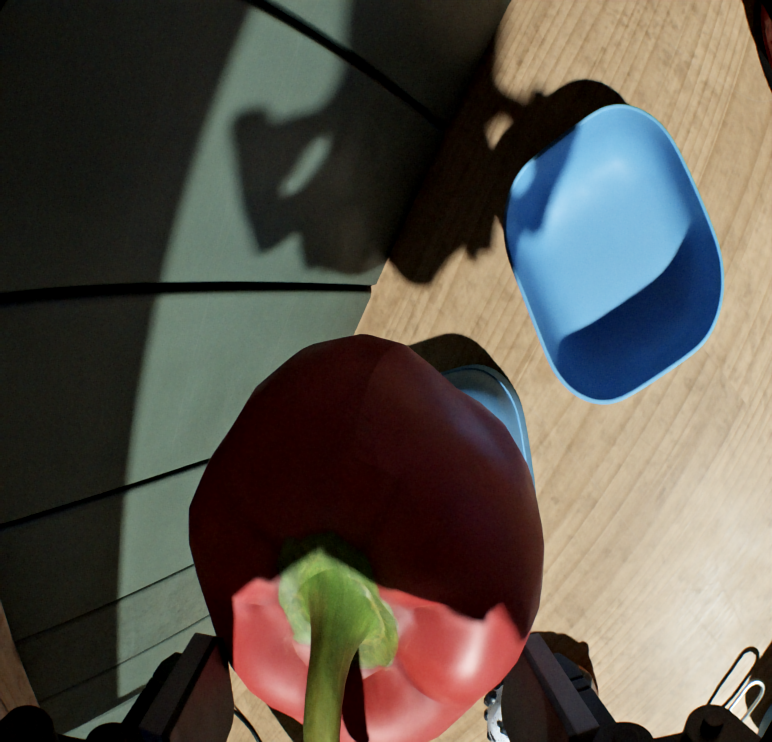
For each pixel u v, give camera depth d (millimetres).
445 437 78
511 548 72
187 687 68
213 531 83
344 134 189
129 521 207
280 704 86
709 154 168
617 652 216
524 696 79
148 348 165
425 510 71
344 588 79
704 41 155
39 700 195
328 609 78
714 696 174
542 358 236
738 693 162
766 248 153
